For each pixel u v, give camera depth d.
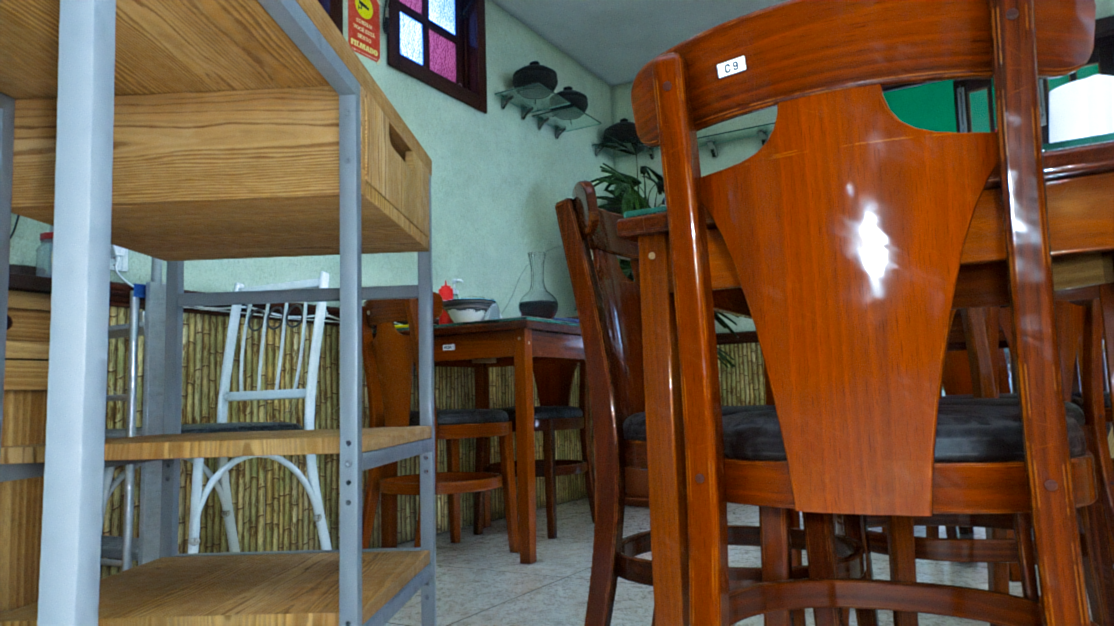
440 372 3.375
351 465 1.041
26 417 1.678
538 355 2.759
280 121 1.118
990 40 0.713
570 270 1.401
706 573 0.826
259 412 2.579
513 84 3.957
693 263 0.838
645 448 1.290
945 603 1.057
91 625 0.503
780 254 0.797
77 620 0.490
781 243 0.796
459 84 3.767
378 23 3.218
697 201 0.838
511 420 3.168
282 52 1.015
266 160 1.113
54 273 0.511
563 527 3.359
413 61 3.364
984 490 0.744
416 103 3.384
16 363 1.663
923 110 4.896
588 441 3.433
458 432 2.681
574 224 1.404
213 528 2.408
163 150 1.123
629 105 4.986
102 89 0.532
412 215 1.385
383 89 3.213
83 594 0.496
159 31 0.953
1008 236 0.718
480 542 3.057
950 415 0.786
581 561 2.639
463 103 3.674
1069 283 1.424
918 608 1.073
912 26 0.733
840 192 0.766
